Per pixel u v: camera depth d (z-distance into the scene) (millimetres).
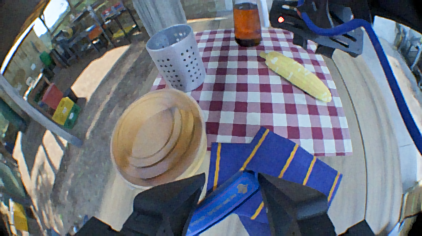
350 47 116
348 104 233
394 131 146
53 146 1601
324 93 230
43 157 1552
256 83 318
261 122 267
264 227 167
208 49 426
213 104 313
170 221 85
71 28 2580
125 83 1820
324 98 234
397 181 85
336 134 212
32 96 1484
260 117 273
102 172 1165
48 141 1731
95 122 1570
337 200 152
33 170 1461
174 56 256
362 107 216
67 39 2654
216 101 315
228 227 184
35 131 2238
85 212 941
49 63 3852
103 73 2219
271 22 177
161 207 62
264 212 177
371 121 192
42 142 1805
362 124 199
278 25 172
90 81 2235
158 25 668
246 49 391
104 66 2376
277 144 234
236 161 239
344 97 245
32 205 980
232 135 267
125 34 2399
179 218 88
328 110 242
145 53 2125
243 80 330
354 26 52
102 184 1094
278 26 182
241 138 260
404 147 441
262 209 180
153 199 66
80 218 900
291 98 279
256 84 317
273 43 386
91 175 1168
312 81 243
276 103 280
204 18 2396
